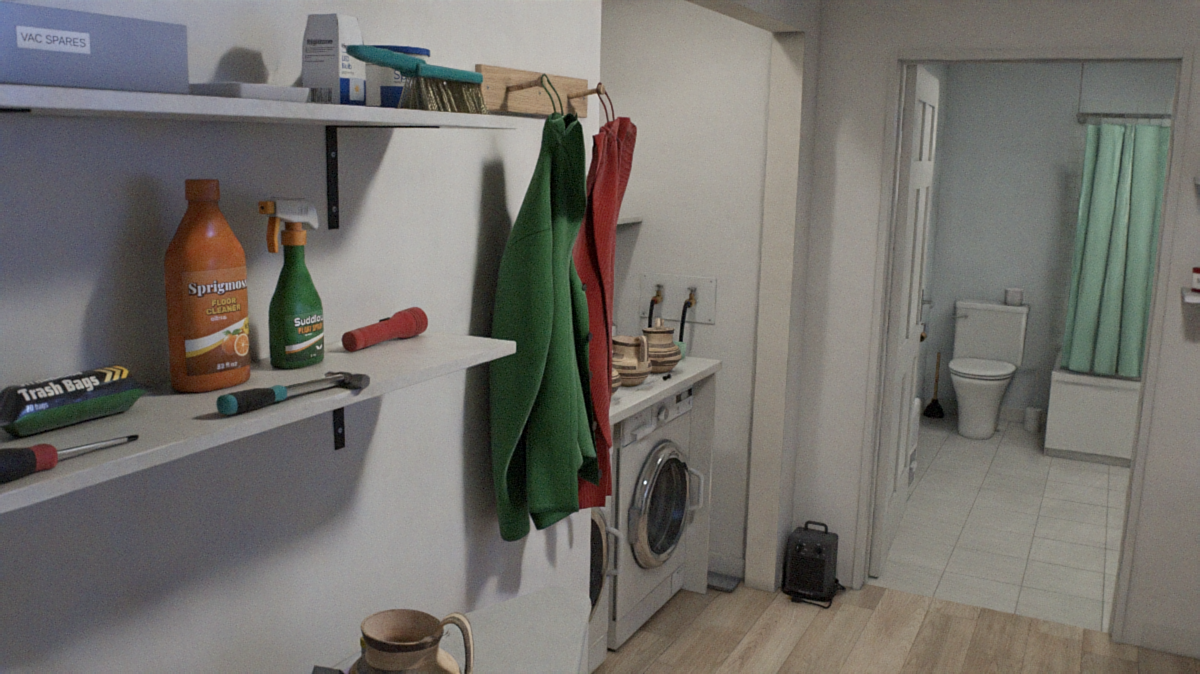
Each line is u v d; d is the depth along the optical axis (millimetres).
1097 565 4182
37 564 1112
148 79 952
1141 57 3198
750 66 3652
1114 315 5391
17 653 1099
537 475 1848
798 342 3816
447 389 1795
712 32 3697
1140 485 3390
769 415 3775
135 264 1190
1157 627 3438
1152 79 5807
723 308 3846
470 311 1834
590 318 2030
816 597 3841
